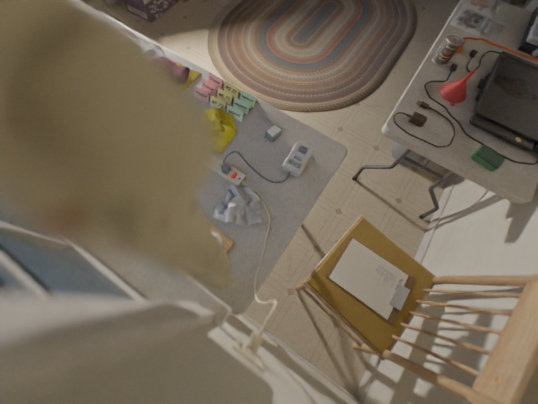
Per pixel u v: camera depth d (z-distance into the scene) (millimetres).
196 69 1188
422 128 1089
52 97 54
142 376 181
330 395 806
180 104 75
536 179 1007
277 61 2248
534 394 630
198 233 208
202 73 1179
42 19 54
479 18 1373
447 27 1351
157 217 73
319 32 2410
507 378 615
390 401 1079
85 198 65
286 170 972
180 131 73
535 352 616
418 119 1067
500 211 1142
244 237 887
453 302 1078
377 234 1204
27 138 57
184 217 165
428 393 923
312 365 1322
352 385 1347
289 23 2449
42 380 117
